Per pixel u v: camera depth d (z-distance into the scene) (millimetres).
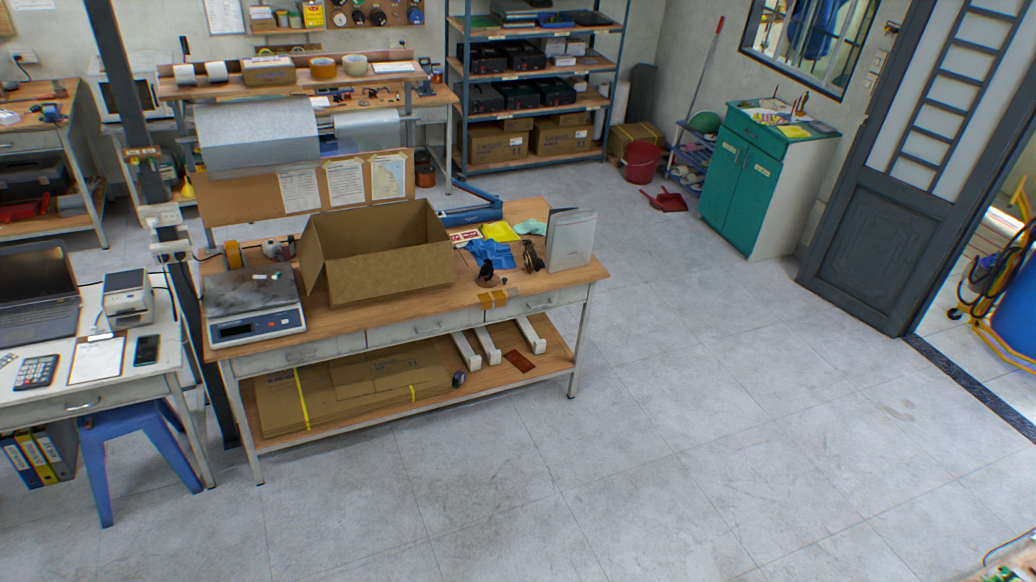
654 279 4071
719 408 3225
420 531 2574
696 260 4278
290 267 2435
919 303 3622
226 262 2495
